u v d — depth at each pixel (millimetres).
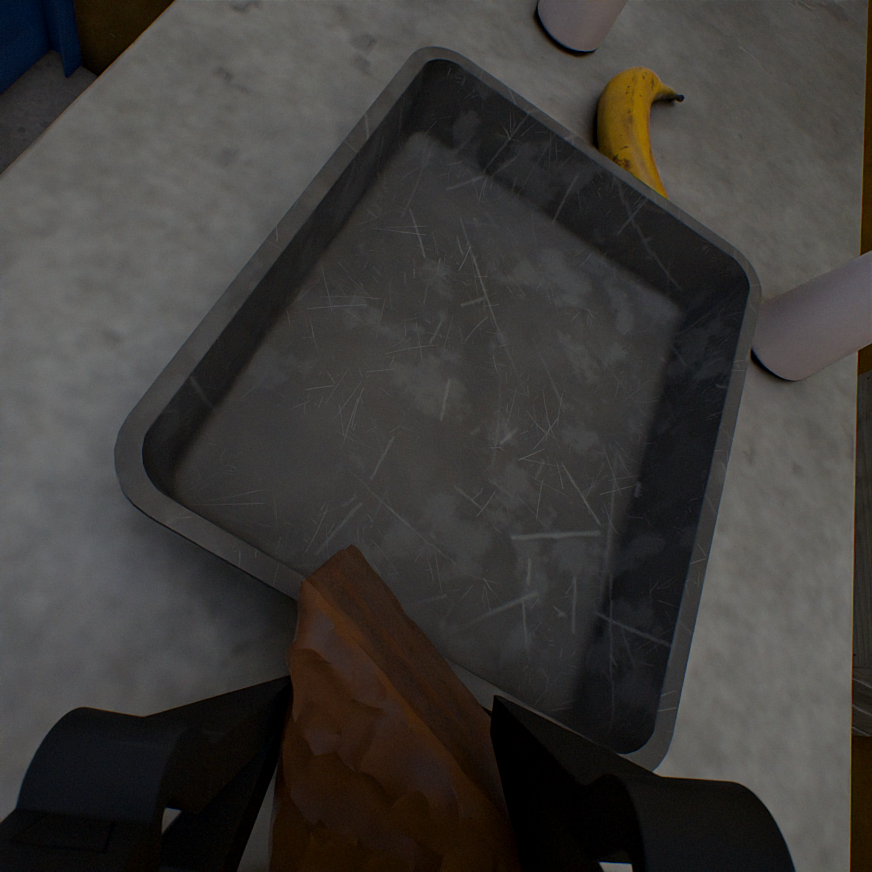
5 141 1219
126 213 293
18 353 255
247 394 277
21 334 258
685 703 301
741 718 308
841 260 478
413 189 352
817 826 301
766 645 329
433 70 332
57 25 1207
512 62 429
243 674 241
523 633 281
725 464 295
